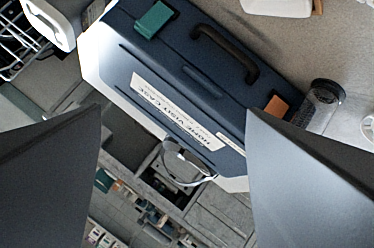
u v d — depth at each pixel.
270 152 0.077
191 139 0.647
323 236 0.051
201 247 2.783
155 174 2.852
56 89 3.252
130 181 2.655
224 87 0.486
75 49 3.379
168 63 0.472
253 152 0.091
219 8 0.484
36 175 0.058
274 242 0.073
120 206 3.167
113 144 3.279
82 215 0.083
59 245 0.069
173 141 0.937
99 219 3.092
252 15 0.454
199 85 0.477
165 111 0.608
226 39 0.457
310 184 0.056
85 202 0.086
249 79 0.485
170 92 0.522
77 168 0.079
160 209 2.689
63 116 0.077
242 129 0.479
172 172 2.825
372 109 0.454
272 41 0.472
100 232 2.852
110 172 2.799
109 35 0.489
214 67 0.489
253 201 0.090
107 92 1.229
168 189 2.988
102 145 2.766
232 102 0.484
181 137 0.677
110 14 0.469
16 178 0.051
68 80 3.302
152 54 0.469
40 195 0.060
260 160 0.084
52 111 2.634
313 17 0.393
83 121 0.082
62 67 3.315
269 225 0.076
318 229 0.053
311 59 0.453
